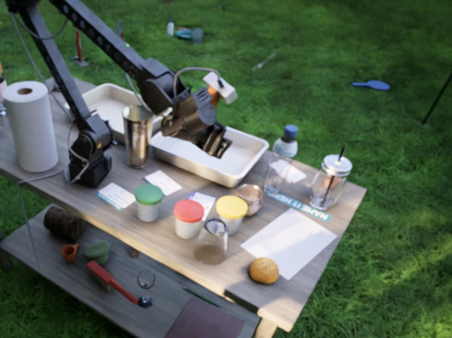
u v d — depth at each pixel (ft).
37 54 11.838
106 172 3.962
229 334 4.846
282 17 14.424
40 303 5.949
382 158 8.610
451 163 8.608
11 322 5.736
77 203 3.702
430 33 13.887
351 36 13.360
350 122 9.520
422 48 12.606
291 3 15.537
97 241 5.838
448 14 15.261
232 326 4.921
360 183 7.955
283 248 3.377
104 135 3.470
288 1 15.574
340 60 12.094
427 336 5.616
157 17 13.801
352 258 6.486
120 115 4.742
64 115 4.748
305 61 11.785
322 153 8.717
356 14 14.895
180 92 2.833
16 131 3.682
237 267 3.229
